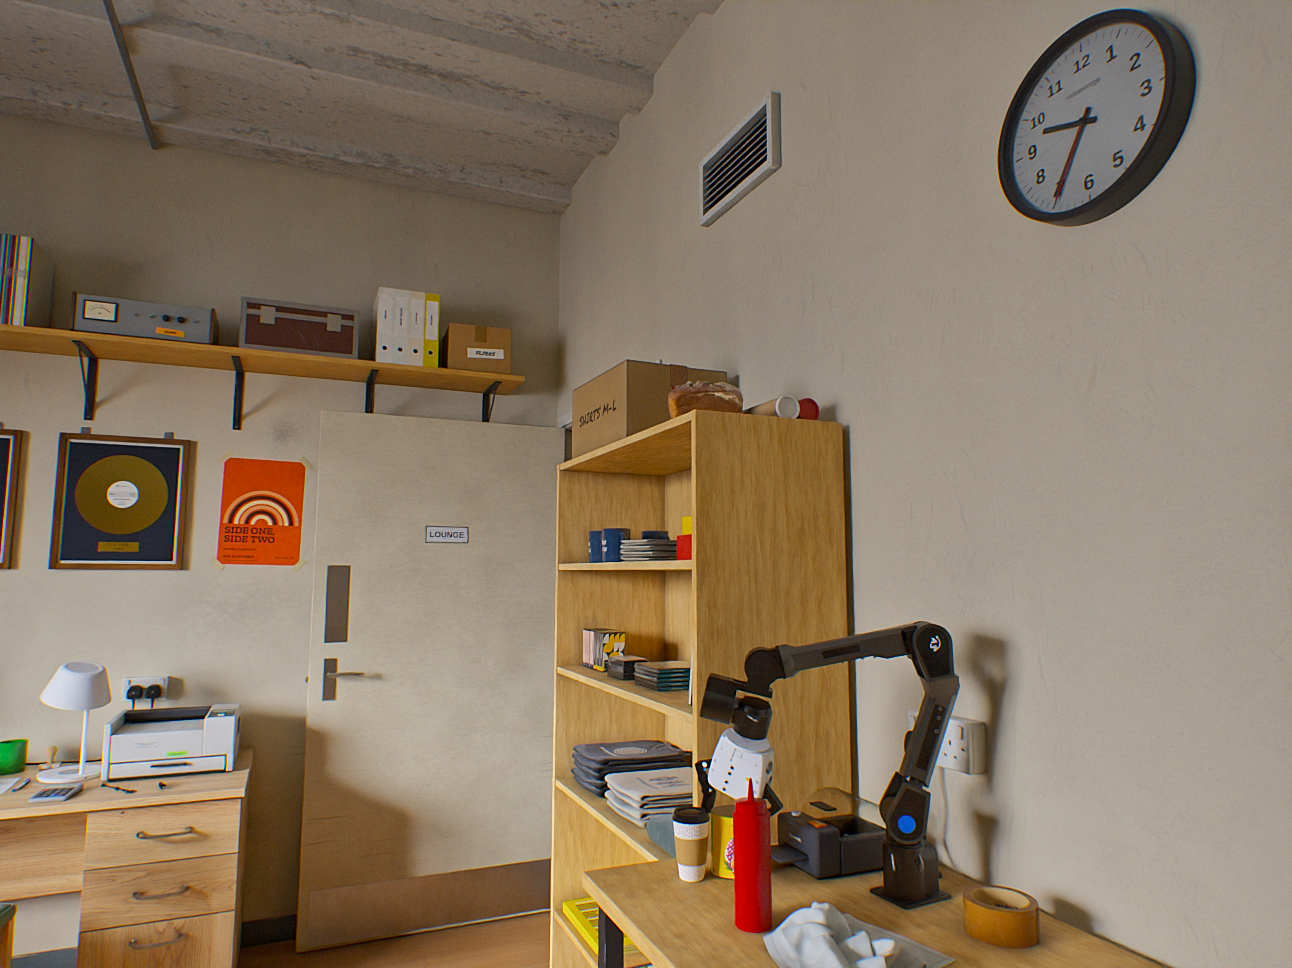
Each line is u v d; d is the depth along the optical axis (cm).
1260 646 99.5
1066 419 126.2
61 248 305.7
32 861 269.3
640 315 289.0
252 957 297.0
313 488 332.0
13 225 300.4
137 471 306.8
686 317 254.0
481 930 320.1
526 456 352.5
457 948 304.7
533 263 379.8
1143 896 111.5
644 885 133.3
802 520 168.3
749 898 116.2
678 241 262.2
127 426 308.3
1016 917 111.7
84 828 275.8
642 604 249.5
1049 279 130.3
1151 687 111.8
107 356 303.5
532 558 349.0
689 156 257.5
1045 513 129.0
